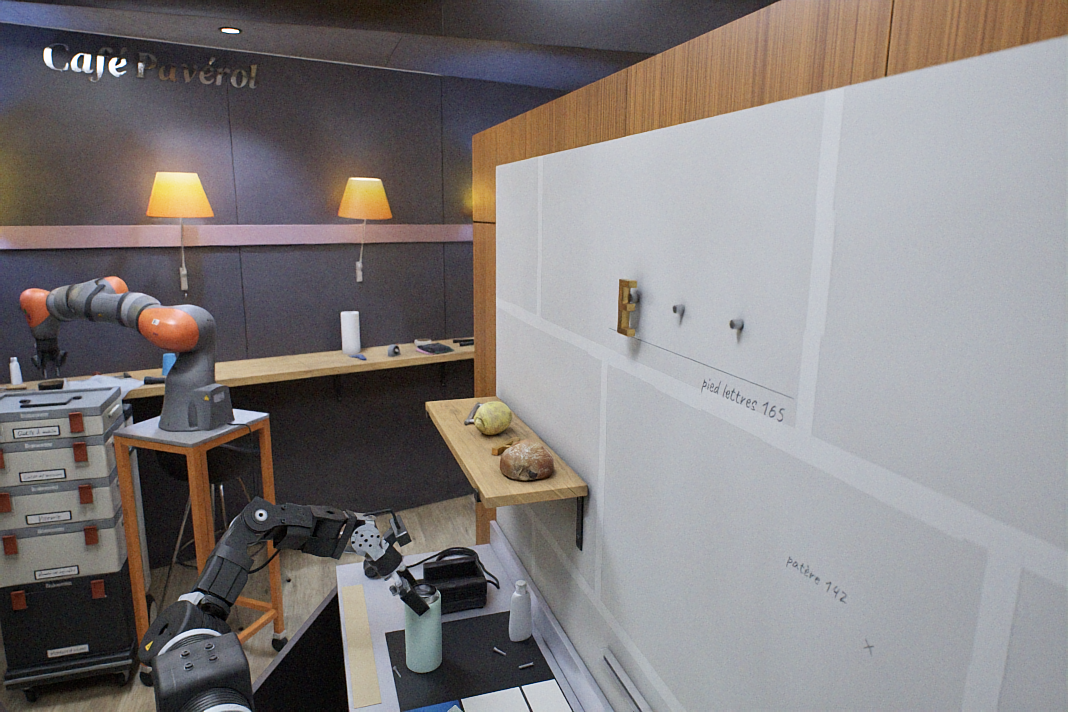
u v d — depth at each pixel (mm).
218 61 3293
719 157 814
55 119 3000
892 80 573
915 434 570
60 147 3026
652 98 1177
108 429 2503
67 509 2445
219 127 3344
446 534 3943
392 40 3105
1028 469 481
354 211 3514
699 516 902
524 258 1558
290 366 3450
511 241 1648
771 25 875
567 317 1320
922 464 565
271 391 3700
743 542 811
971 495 524
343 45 3206
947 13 640
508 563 1774
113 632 2577
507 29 3052
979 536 520
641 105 1216
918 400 566
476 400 1779
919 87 548
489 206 2237
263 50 3318
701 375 878
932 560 561
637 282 1033
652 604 1045
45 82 2959
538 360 1503
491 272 2259
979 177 504
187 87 3243
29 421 2355
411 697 1332
